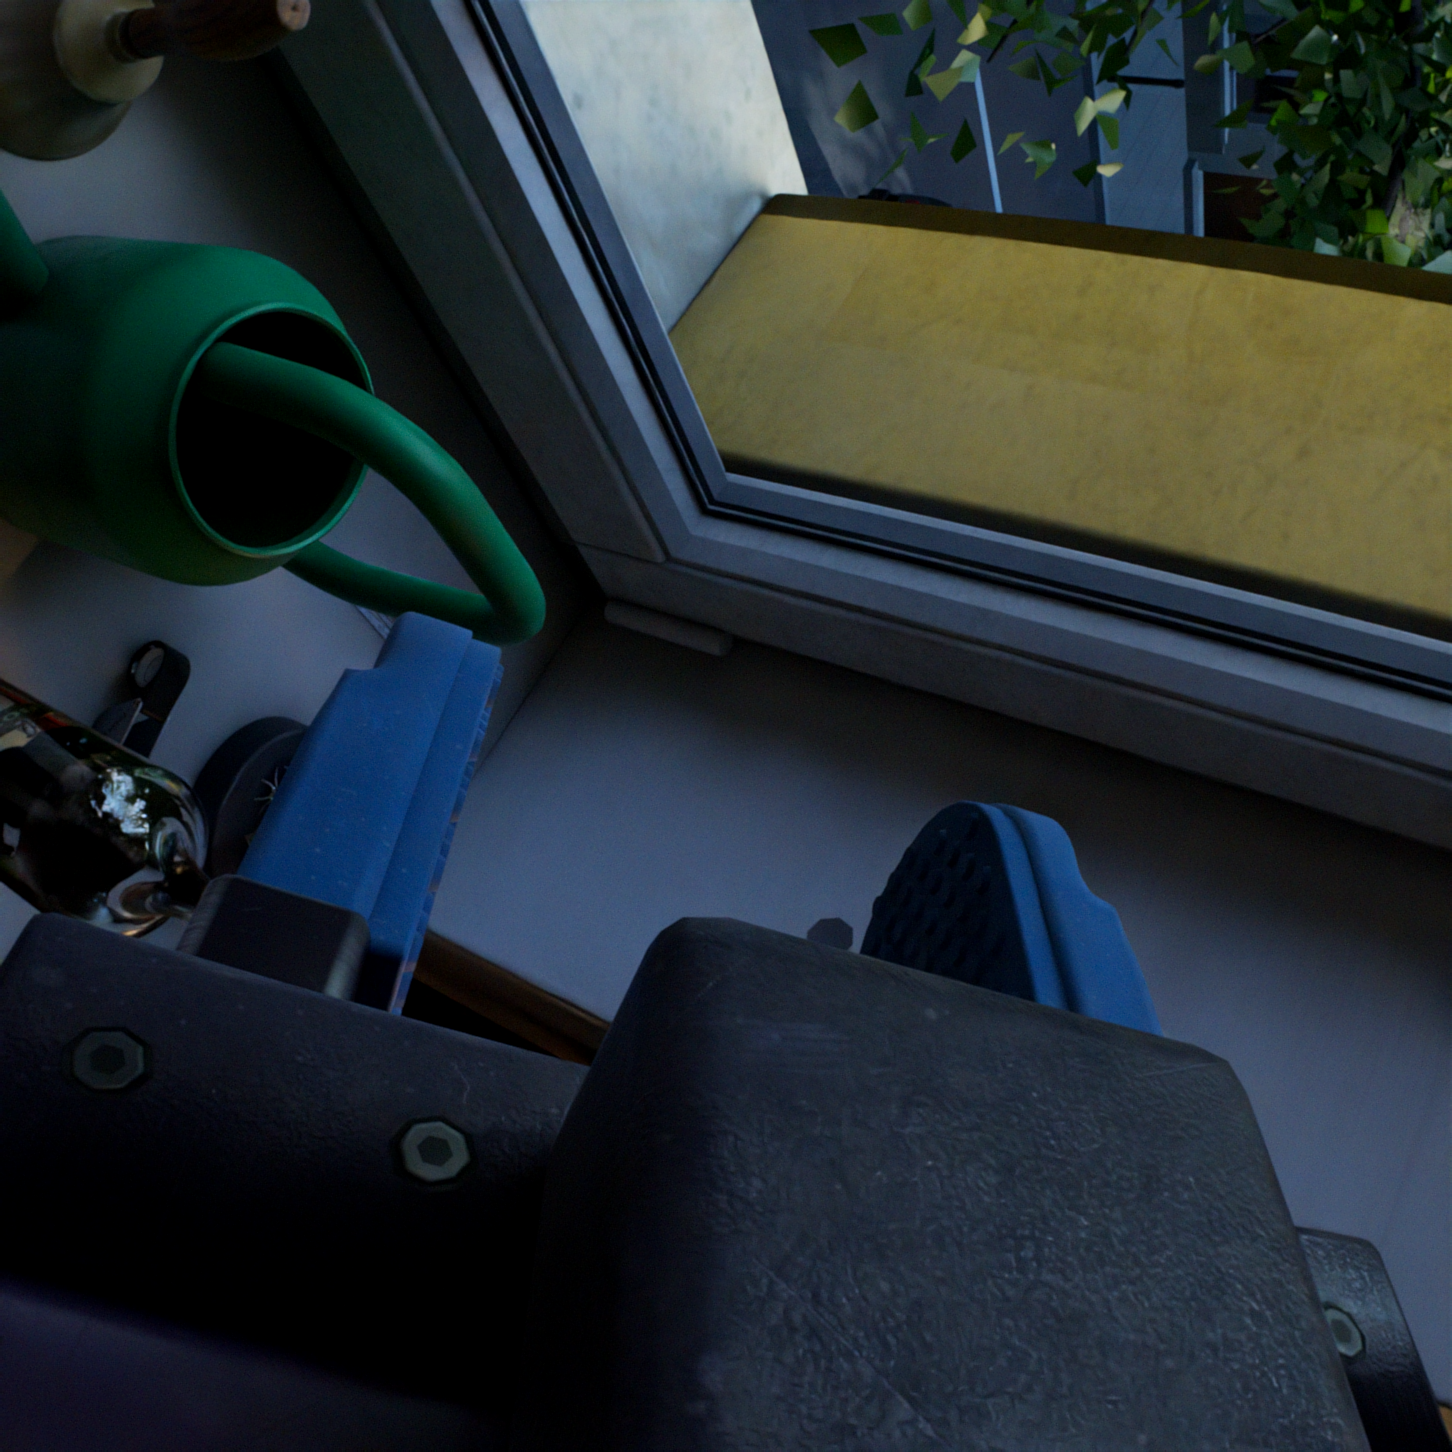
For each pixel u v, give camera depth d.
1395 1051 0.518
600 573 0.708
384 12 0.404
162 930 0.572
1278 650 0.513
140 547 0.389
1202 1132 0.054
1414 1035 0.519
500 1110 0.067
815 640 0.647
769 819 0.676
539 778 0.737
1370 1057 0.520
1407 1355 0.076
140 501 0.375
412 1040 0.068
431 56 0.422
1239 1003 0.550
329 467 0.467
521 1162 0.065
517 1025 0.972
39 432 0.375
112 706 0.516
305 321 0.446
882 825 0.654
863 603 0.603
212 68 0.463
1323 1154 0.504
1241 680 0.516
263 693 0.589
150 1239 0.053
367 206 0.544
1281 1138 0.513
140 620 0.517
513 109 0.458
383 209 0.502
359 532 0.613
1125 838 0.611
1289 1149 0.510
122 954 0.065
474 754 0.105
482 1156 0.064
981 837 0.125
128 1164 0.055
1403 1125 0.500
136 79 0.386
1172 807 0.612
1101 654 0.546
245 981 0.067
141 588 0.513
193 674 0.550
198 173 0.475
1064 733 0.644
